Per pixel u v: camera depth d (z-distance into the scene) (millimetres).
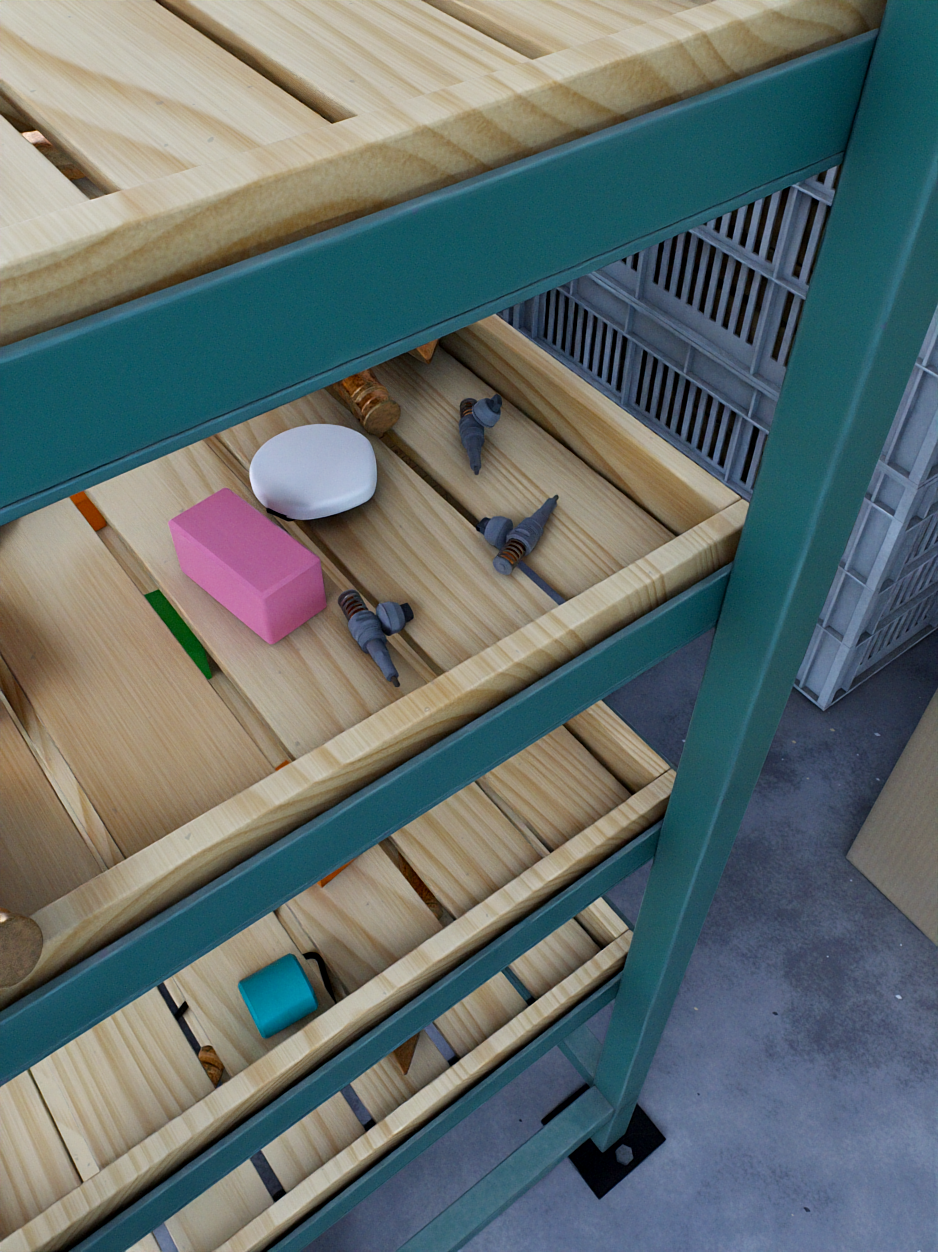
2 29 314
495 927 543
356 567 452
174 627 653
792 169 294
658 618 418
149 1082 509
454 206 229
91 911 322
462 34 315
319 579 421
